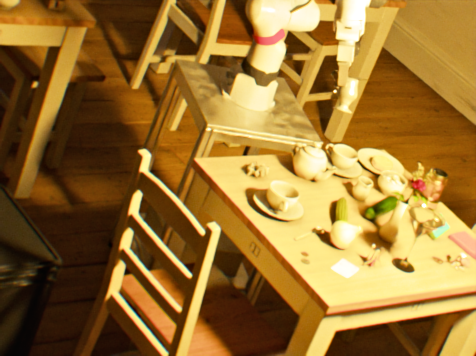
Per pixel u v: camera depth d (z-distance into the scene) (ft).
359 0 12.730
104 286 12.834
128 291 12.826
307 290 12.260
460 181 21.301
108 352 14.370
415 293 12.805
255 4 14.337
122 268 12.744
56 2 15.256
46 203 16.422
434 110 23.418
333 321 12.322
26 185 16.213
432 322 16.864
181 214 11.804
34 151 16.009
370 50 20.182
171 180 18.006
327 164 14.360
